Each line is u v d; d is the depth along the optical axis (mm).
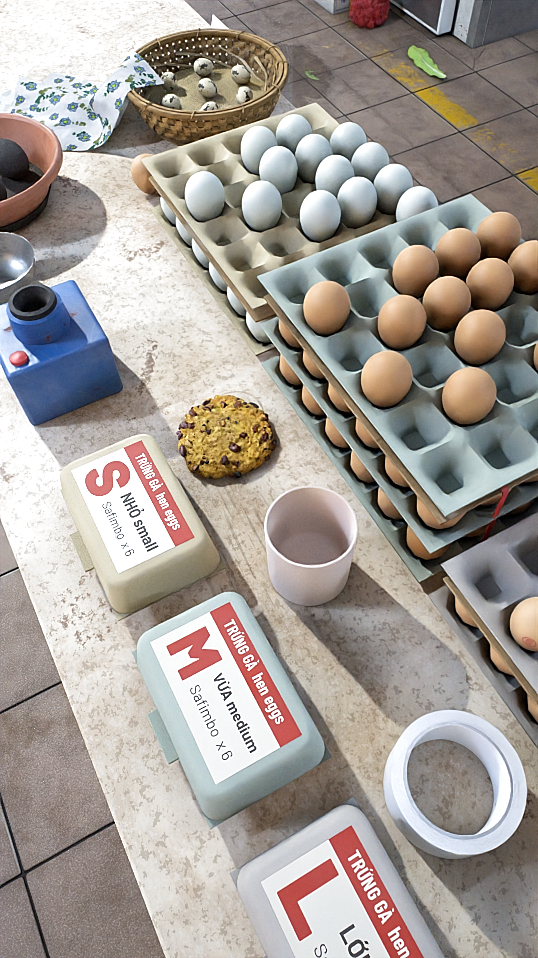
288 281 674
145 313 851
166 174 877
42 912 1212
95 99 1013
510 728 577
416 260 628
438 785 555
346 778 559
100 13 1275
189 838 538
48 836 1276
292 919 450
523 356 605
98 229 940
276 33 2882
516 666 542
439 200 2260
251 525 687
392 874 463
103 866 1248
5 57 1196
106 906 1215
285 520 635
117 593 590
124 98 988
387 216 792
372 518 663
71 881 1237
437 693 594
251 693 529
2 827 1286
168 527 609
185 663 543
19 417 767
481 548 571
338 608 638
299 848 472
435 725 533
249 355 809
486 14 2686
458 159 2379
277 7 3005
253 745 509
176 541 601
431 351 617
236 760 503
